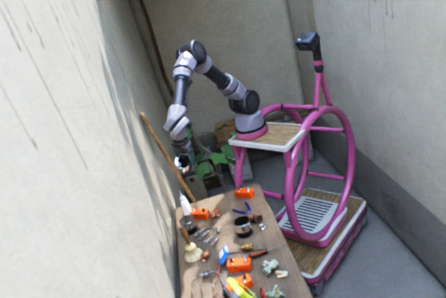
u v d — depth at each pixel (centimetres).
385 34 189.0
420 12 157.3
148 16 307.7
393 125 209.6
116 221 101.7
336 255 232.2
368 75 220.7
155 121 245.9
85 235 78.5
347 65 245.3
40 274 57.4
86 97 109.7
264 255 150.5
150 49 328.2
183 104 152.1
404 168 212.3
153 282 119.6
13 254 52.2
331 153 336.9
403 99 191.1
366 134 249.3
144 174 158.0
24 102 69.7
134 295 97.5
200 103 355.5
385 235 253.8
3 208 53.2
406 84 184.2
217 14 323.8
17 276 51.6
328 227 234.4
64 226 70.3
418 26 161.4
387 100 207.6
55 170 73.9
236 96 191.5
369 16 198.9
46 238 62.4
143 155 168.8
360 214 254.0
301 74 353.0
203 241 168.3
